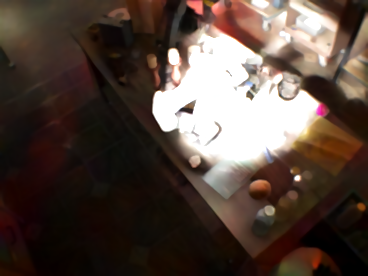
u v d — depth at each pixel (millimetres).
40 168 2286
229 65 1564
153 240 1882
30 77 2954
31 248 1910
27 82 2913
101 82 2427
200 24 1692
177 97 1024
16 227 1814
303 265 1266
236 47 1753
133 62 1759
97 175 2202
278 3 2846
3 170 2308
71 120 2546
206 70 1042
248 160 1296
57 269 1815
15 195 2163
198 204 1789
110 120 2500
